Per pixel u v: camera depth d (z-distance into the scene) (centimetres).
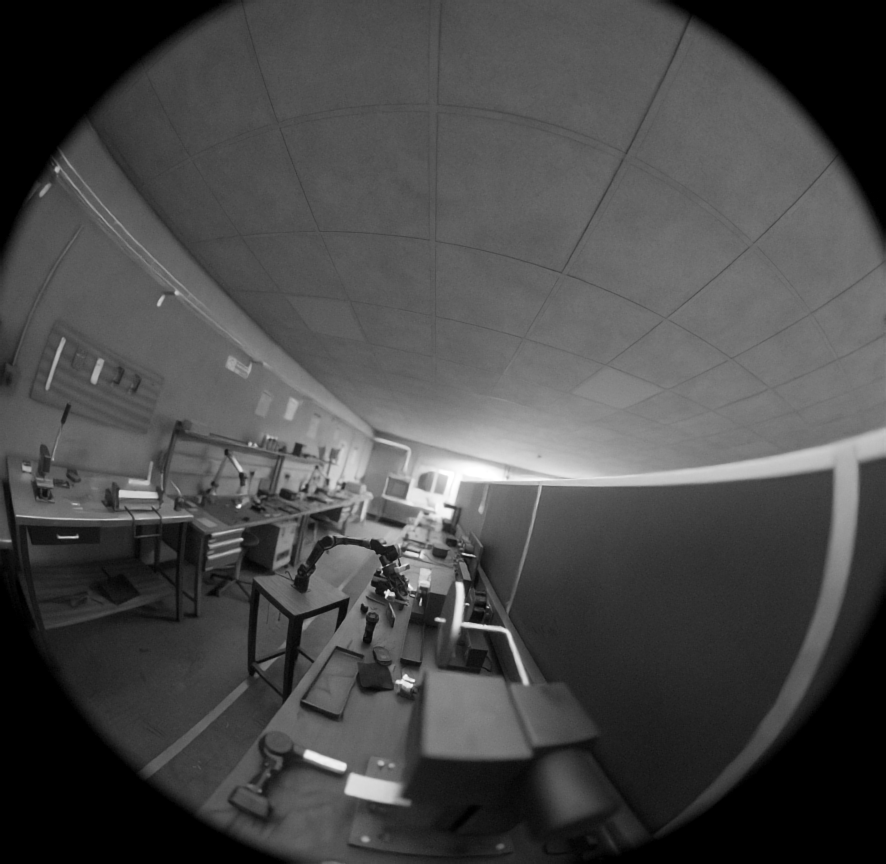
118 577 66.5
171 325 123.4
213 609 127.5
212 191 69.7
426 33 19.4
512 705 25.5
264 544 235.3
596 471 555.4
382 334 198.9
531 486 137.0
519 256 98.9
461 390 277.8
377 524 674.7
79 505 41.9
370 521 685.5
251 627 96.9
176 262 107.1
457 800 11.2
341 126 50.7
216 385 188.1
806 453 14.8
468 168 64.8
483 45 22.2
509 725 20.9
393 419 538.6
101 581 50.5
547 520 104.7
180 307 126.3
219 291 159.3
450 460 799.2
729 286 63.2
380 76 33.4
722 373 112.3
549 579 84.6
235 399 218.0
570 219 73.6
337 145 58.3
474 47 23.2
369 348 229.1
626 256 78.7
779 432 129.8
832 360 42.4
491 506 216.5
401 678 67.0
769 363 81.4
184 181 57.8
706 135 21.7
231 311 181.2
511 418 329.5
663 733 14.0
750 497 24.2
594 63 19.1
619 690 30.6
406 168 68.0
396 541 268.2
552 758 14.5
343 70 29.7
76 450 57.5
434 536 336.1
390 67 30.5
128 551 93.7
